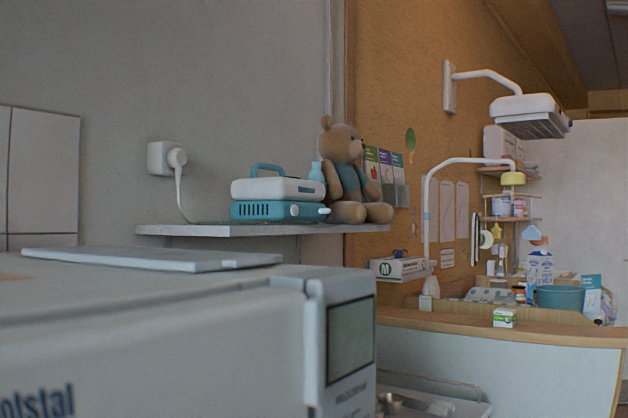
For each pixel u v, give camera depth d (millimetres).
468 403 1188
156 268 494
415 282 2127
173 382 293
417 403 1153
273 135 1326
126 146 952
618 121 3282
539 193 3578
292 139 1397
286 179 1013
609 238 3310
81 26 868
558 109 2072
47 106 819
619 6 3437
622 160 3268
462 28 2709
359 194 1285
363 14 1754
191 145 1088
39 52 800
